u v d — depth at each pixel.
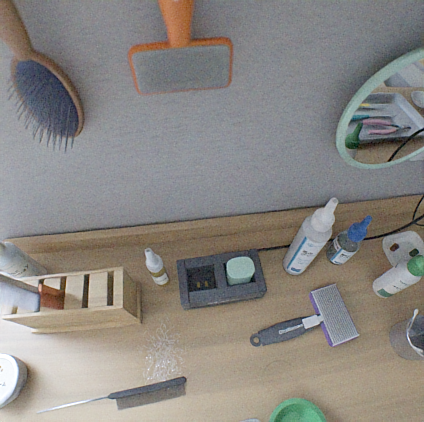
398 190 0.451
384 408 0.314
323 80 0.255
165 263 0.440
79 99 0.221
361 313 0.385
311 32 0.213
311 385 0.334
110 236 0.425
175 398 0.329
